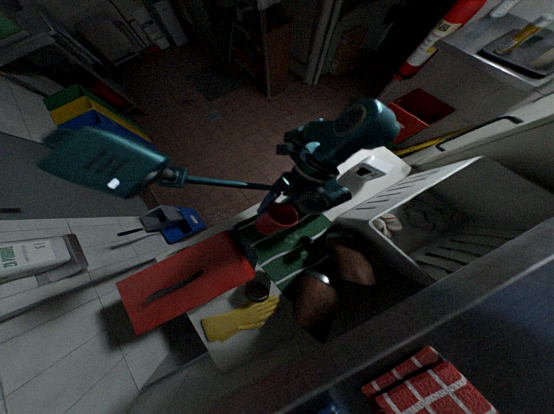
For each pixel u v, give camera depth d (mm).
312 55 1484
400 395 94
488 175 362
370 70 1744
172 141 1768
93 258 761
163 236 1265
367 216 361
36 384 433
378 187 538
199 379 494
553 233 134
